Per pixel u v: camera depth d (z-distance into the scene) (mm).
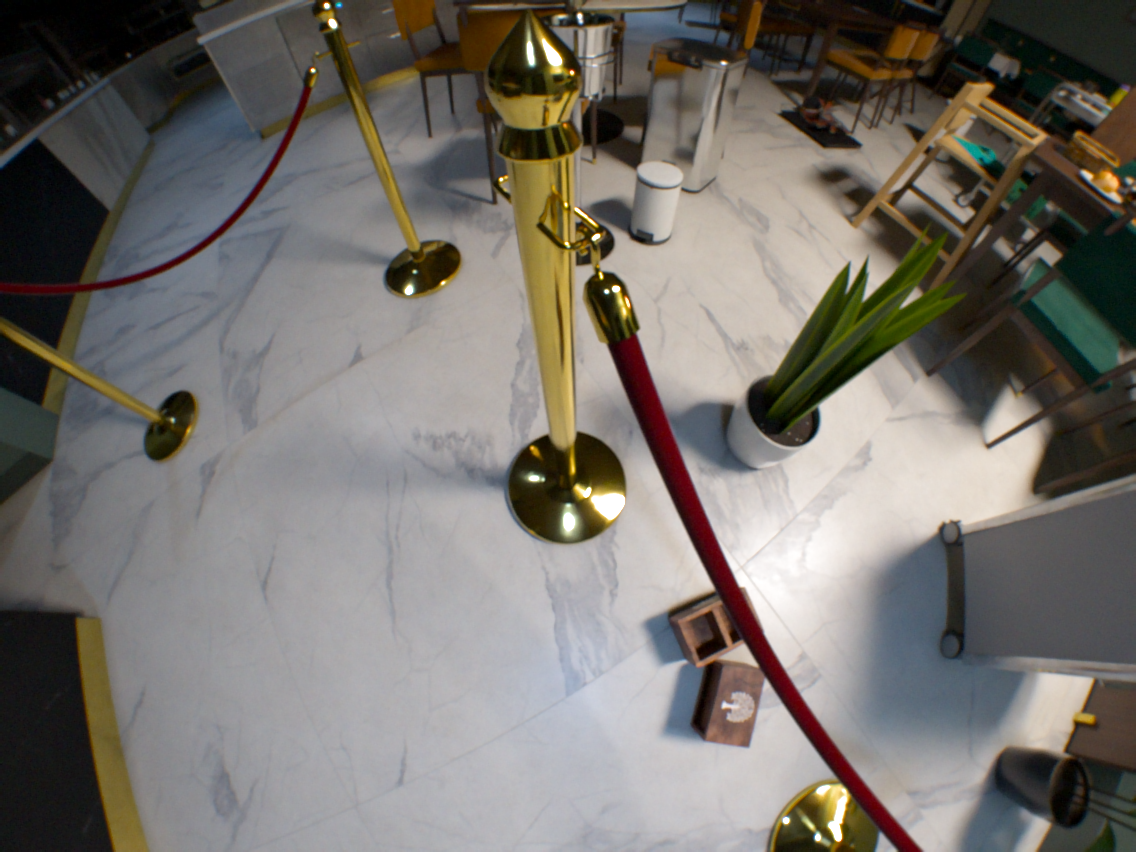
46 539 905
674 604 887
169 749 650
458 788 687
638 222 1398
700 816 643
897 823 256
